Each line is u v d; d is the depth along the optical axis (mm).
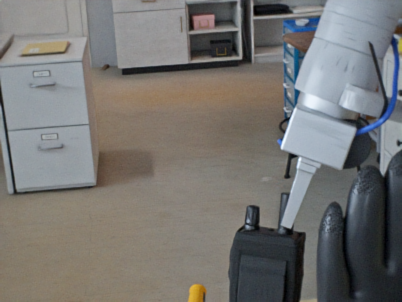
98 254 3223
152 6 6265
